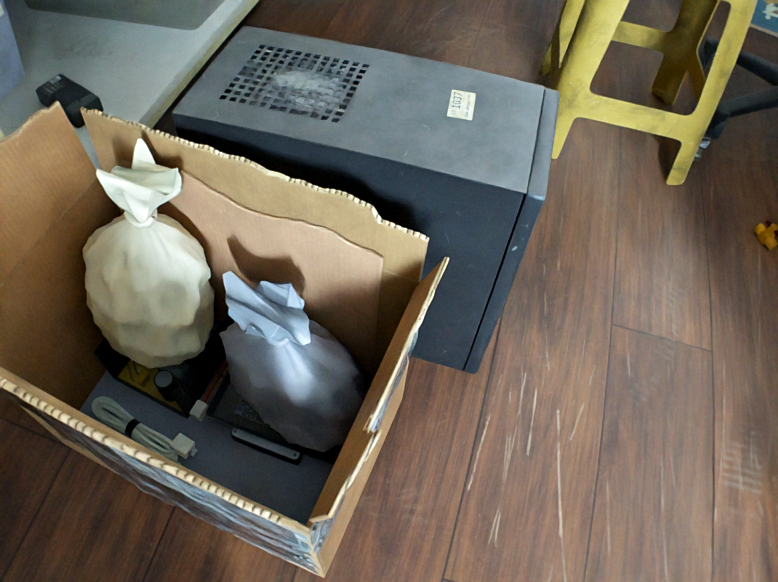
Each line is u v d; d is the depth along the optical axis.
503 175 0.589
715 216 1.140
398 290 0.651
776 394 0.911
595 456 0.844
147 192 0.566
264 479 0.768
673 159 1.232
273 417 0.701
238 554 0.745
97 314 0.691
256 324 0.607
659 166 1.215
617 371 0.927
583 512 0.795
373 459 0.790
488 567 0.750
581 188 1.160
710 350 0.956
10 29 0.794
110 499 0.773
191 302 0.677
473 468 0.829
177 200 0.680
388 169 0.606
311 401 0.649
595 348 0.950
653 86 1.367
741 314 1.002
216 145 0.650
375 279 0.642
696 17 1.171
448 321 0.803
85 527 0.748
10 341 0.638
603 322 0.980
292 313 0.622
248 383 0.669
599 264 1.051
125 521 0.758
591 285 1.023
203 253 0.685
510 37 1.468
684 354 0.950
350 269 0.646
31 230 0.621
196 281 0.671
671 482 0.822
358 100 0.647
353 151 0.599
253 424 0.779
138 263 0.625
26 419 0.830
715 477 0.827
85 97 0.786
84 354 0.791
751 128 1.322
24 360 0.671
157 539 0.747
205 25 0.957
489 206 0.606
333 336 0.727
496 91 0.669
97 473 0.793
